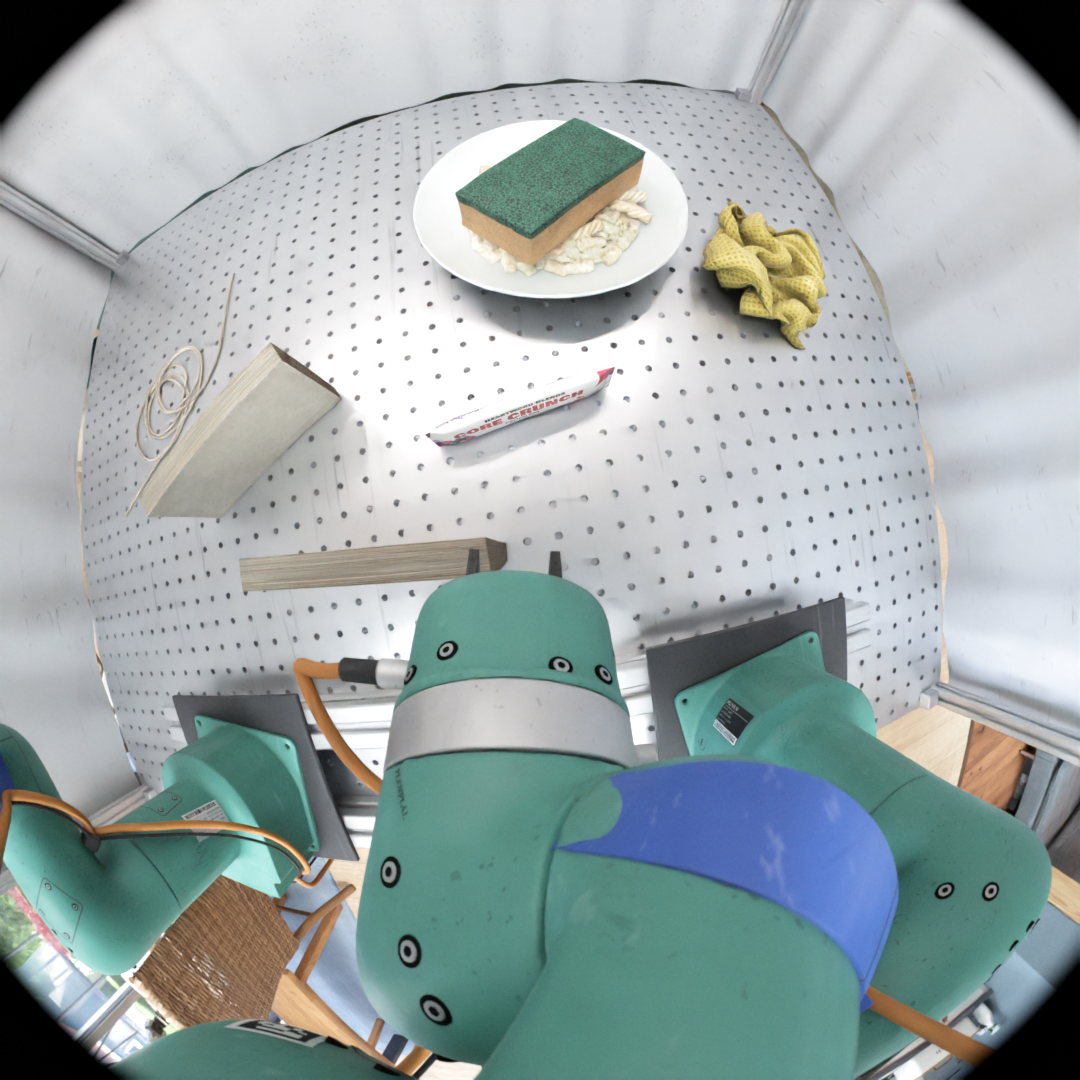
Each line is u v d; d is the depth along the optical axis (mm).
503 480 349
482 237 299
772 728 225
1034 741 166
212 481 296
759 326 344
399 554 245
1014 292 152
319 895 1069
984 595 276
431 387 350
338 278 352
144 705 360
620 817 61
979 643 281
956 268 213
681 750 301
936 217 206
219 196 356
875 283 608
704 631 347
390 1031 1075
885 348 341
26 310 195
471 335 349
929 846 88
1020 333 167
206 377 355
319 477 353
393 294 351
